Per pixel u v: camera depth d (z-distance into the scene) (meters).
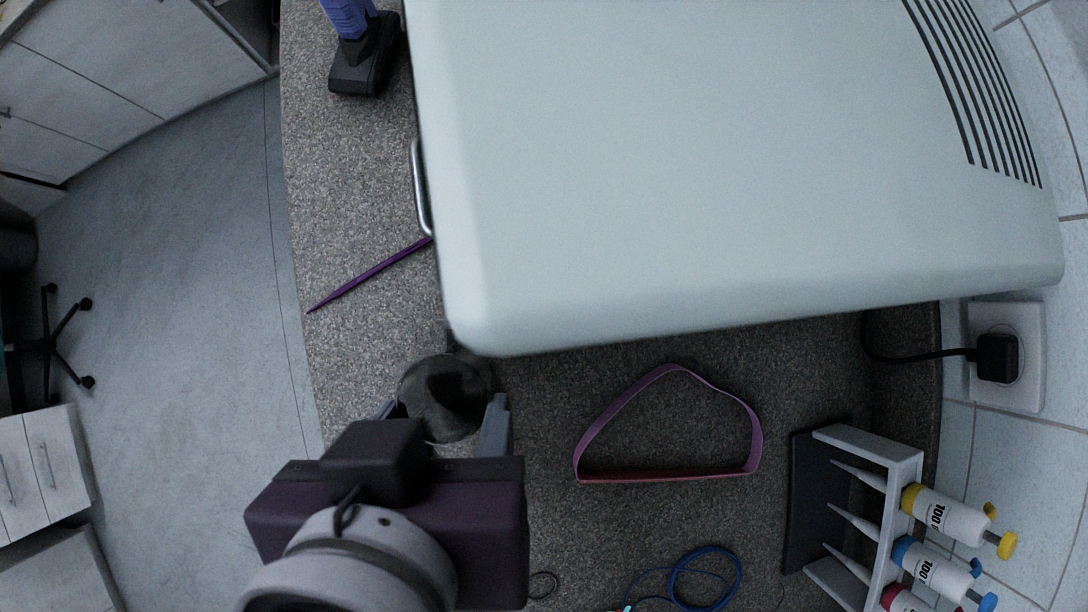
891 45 0.075
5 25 0.409
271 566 0.114
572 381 0.383
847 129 0.083
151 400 1.417
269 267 1.331
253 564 1.438
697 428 0.377
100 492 1.492
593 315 0.096
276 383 1.362
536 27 0.089
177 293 1.369
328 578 0.106
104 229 1.380
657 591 0.394
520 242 0.094
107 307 1.406
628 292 0.094
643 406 0.380
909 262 0.084
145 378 1.412
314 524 0.138
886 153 0.082
